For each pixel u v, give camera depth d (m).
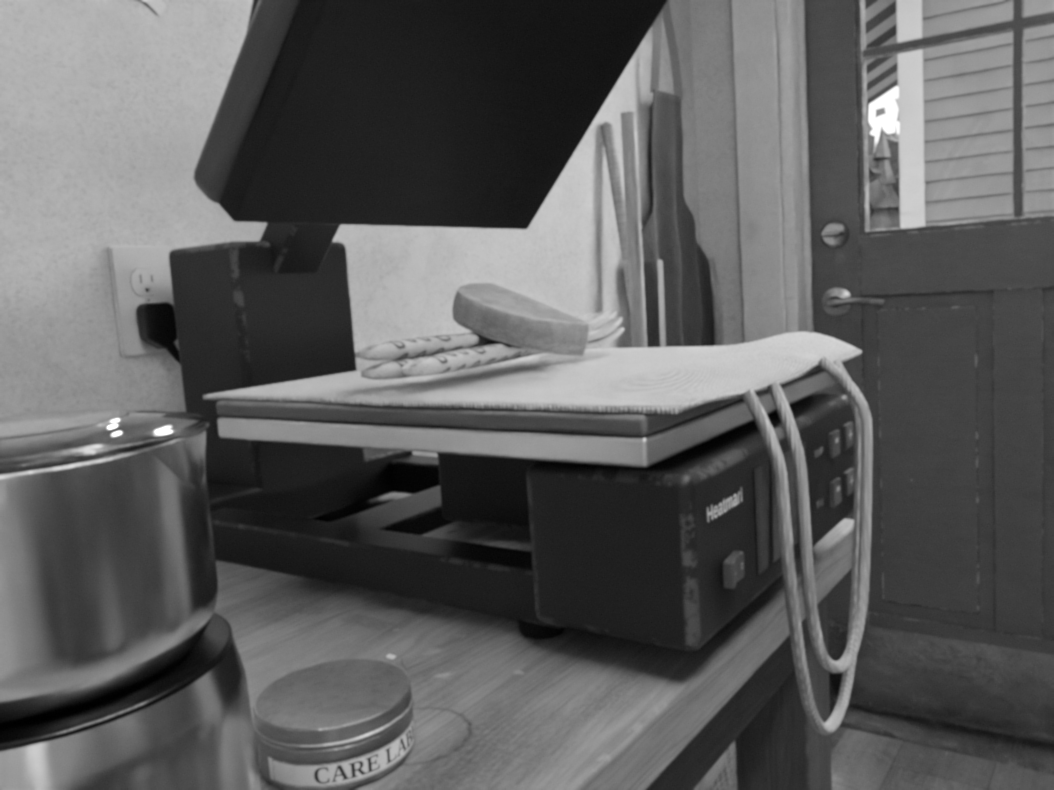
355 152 0.688
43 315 0.845
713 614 0.520
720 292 2.064
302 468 0.909
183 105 0.964
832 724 0.632
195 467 0.312
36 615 0.266
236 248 0.841
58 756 0.268
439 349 0.678
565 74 0.806
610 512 0.522
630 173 1.391
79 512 0.271
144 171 0.928
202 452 0.318
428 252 1.294
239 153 0.638
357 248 1.178
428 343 0.669
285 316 0.888
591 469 0.530
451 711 0.503
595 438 0.498
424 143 0.738
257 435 0.669
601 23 0.789
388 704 0.442
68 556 0.270
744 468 0.557
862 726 1.993
